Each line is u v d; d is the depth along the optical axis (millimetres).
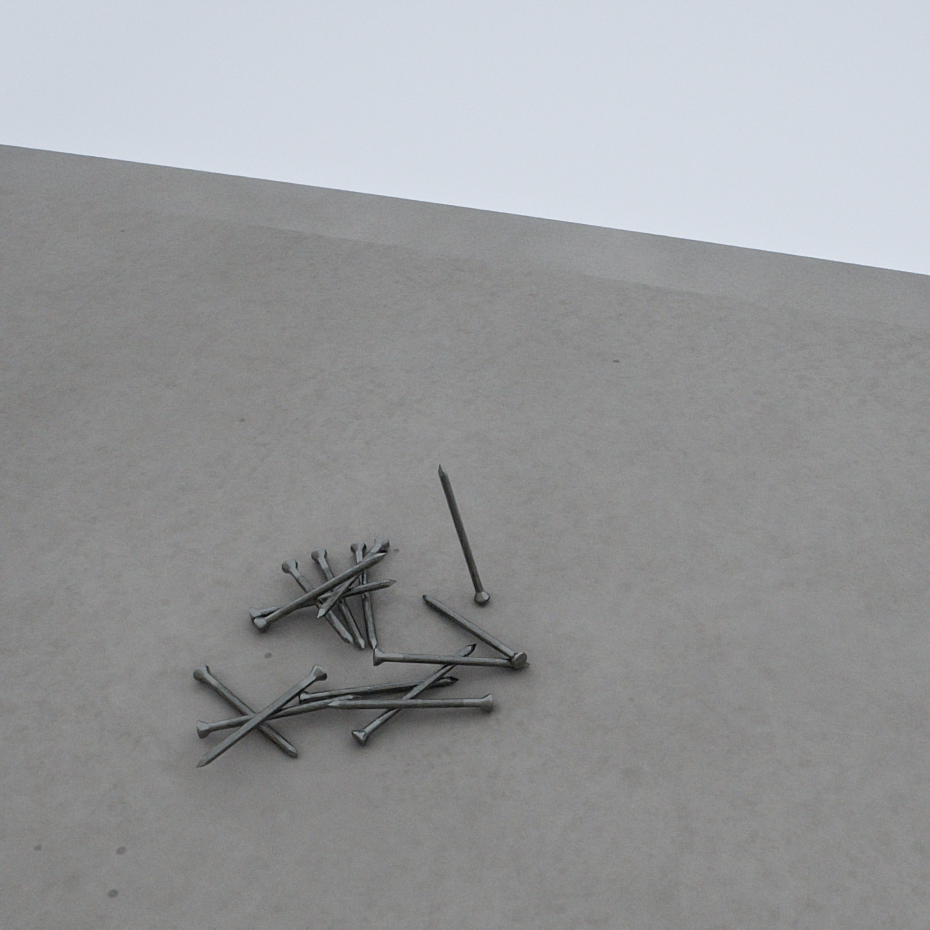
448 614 355
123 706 335
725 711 331
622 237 1758
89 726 330
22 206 562
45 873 296
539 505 396
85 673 344
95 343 473
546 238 1759
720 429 426
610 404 438
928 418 429
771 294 1636
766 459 413
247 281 506
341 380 451
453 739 325
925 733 325
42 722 331
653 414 433
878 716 329
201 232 539
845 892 290
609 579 370
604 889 291
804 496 398
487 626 356
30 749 324
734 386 445
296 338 473
